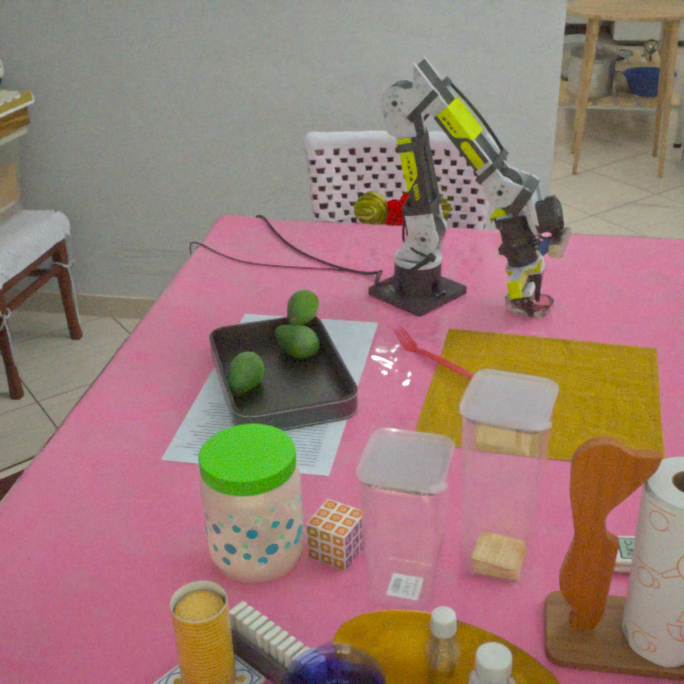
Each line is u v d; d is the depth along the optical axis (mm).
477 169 1709
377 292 1895
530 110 2876
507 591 1199
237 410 1494
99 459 1458
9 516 1331
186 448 1480
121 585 1227
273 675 1076
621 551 1225
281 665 1071
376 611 1158
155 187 3240
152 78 3051
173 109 3089
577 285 1931
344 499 1364
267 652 1082
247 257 2091
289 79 2968
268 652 1082
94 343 3359
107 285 3473
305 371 1663
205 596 1038
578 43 5695
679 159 4839
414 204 1790
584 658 1085
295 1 2848
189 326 1820
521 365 1666
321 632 1148
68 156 3245
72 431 1507
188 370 1685
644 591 1047
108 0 2953
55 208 3355
